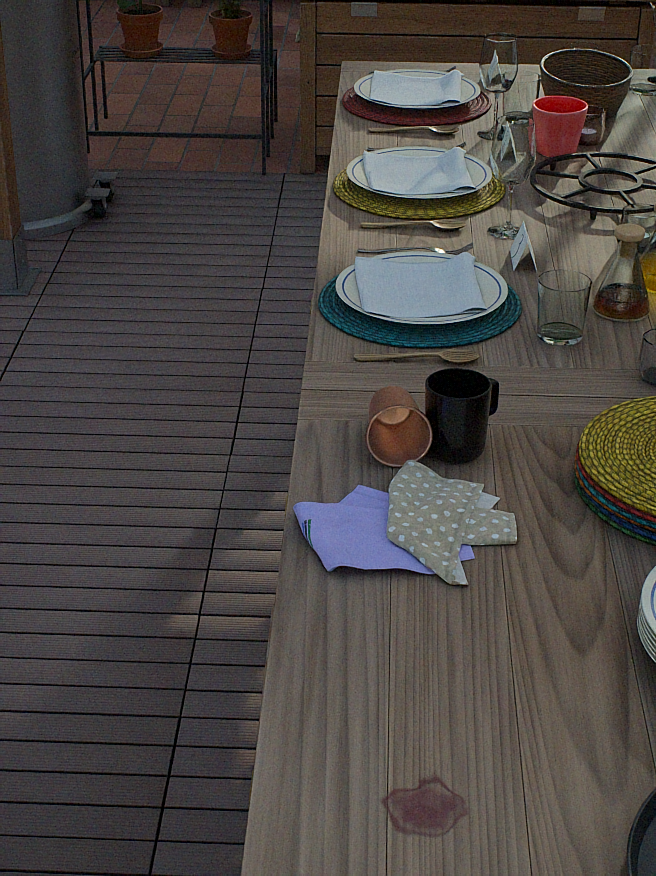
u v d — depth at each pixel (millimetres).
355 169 2871
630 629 1708
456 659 1660
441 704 1596
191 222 4673
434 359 2268
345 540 1835
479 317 2380
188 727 2689
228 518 3263
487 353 2286
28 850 2434
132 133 4974
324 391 2180
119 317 4100
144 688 2785
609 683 1627
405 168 2900
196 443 3532
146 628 2932
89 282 4291
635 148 3064
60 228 4590
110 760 2615
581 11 4744
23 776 2580
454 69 3458
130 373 3827
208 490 3367
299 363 3880
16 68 4321
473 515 1882
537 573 1800
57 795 2541
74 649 2876
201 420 3626
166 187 4930
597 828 1444
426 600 1752
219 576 3081
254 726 2693
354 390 2186
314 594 1761
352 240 2651
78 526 3233
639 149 3059
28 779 2573
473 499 1923
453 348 2299
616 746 1542
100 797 2538
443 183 2831
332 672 1640
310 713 1582
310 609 1736
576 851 1418
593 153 2967
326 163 5123
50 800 2531
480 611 1735
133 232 4609
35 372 3827
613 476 1894
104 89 5446
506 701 1601
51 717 2709
